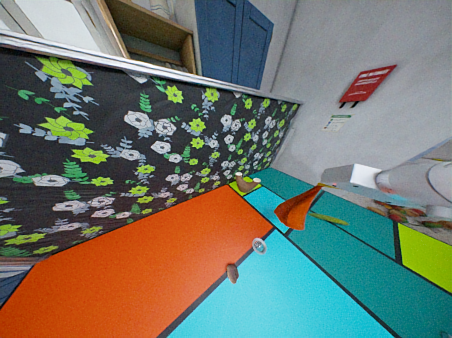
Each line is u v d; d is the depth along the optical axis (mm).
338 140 1030
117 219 455
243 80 779
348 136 965
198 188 645
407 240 462
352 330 262
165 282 330
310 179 1408
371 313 285
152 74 238
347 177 157
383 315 283
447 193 94
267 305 294
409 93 672
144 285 323
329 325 267
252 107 469
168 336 250
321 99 1010
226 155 588
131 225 498
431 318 280
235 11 526
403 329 264
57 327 257
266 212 582
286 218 350
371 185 144
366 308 293
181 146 400
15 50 154
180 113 326
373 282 340
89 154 271
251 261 383
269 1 786
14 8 433
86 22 527
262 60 758
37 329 254
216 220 531
